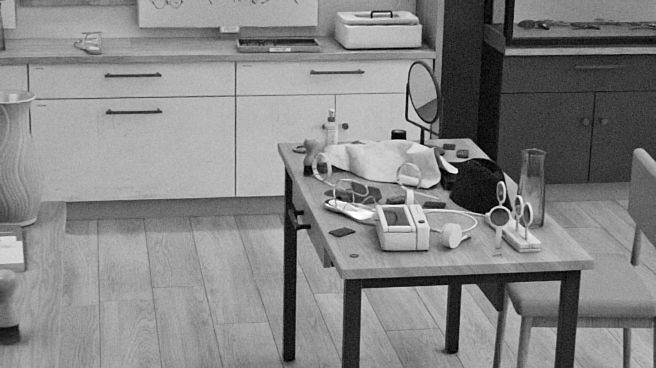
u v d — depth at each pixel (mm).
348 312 3431
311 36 6325
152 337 4828
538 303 3956
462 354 4741
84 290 5249
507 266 3434
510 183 4101
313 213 3783
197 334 4863
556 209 6359
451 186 4015
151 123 5944
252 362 4641
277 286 5332
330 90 6034
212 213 6163
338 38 6160
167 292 5249
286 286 4569
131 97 6279
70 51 5874
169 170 6017
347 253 3472
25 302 2212
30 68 5791
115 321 4961
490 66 6368
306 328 4935
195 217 6135
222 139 6017
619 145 6389
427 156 4069
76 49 5919
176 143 5988
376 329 4939
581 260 3463
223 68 5927
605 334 4938
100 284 5314
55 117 5868
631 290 4046
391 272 3387
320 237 3664
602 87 6293
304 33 6334
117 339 4805
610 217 6260
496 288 3541
